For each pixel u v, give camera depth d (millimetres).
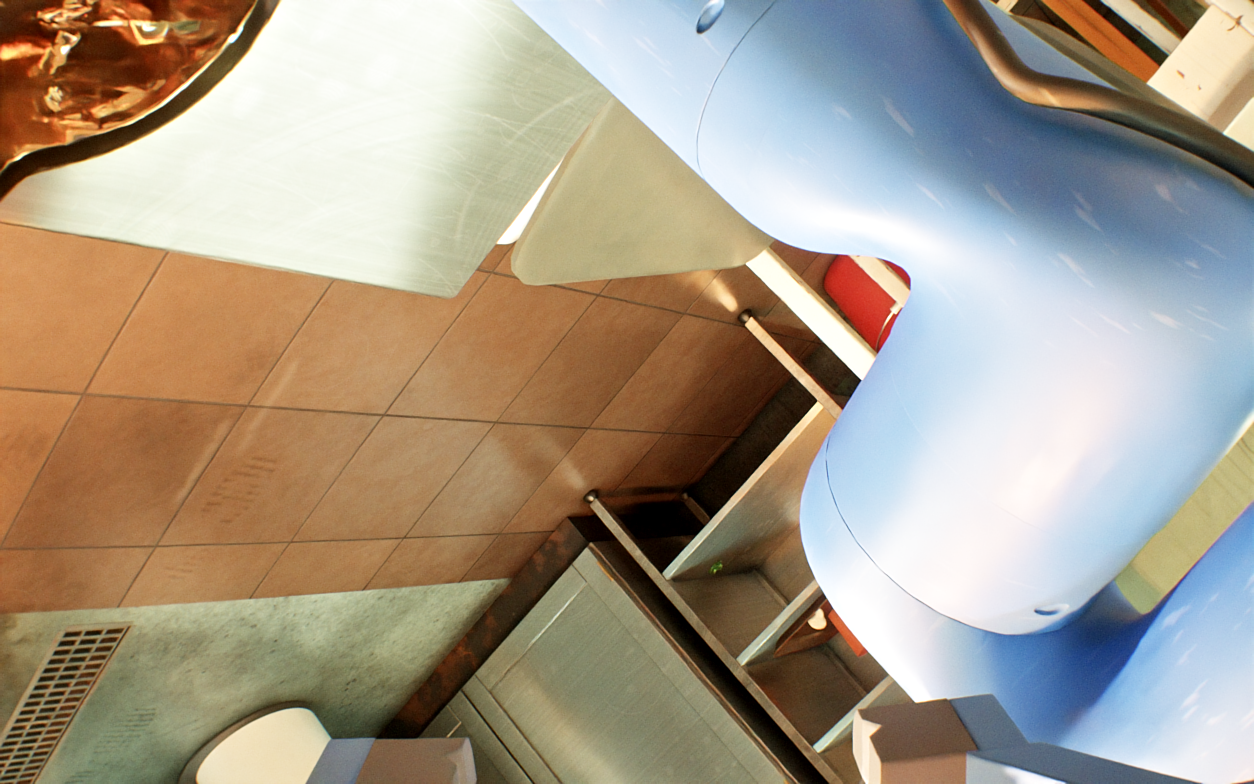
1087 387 304
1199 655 309
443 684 3065
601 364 2515
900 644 368
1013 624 359
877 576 366
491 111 562
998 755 118
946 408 333
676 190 1321
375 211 560
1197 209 295
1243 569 303
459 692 2959
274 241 531
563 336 2349
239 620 2325
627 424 2779
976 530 340
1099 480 318
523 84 562
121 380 1671
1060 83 306
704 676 2680
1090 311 297
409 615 2773
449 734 2969
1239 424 313
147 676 2249
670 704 2701
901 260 342
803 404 3156
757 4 350
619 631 2770
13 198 421
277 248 535
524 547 2897
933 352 336
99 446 1732
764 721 2685
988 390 321
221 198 493
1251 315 292
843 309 2872
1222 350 293
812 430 2704
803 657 2961
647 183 1278
